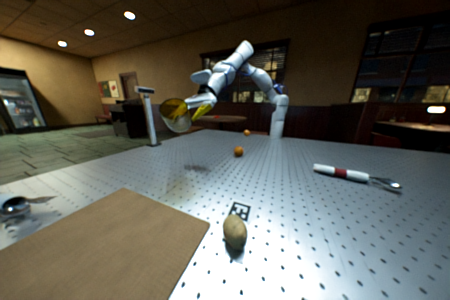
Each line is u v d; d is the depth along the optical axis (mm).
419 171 483
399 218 271
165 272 173
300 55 2492
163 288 158
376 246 215
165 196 324
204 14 2623
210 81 458
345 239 226
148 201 301
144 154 599
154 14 2650
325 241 227
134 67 4372
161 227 237
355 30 2118
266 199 320
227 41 2959
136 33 3364
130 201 300
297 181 402
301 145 793
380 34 2017
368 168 500
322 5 2195
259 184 382
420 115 2073
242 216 269
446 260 197
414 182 408
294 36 2453
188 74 3600
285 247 211
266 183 388
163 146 723
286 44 2502
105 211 270
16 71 3534
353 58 2213
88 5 2442
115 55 4594
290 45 2514
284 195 336
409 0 1834
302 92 2637
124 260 186
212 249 206
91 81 5358
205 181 392
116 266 179
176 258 189
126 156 572
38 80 4201
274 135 938
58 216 261
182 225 242
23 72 3631
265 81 798
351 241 222
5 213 245
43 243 206
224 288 162
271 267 184
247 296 155
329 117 2560
